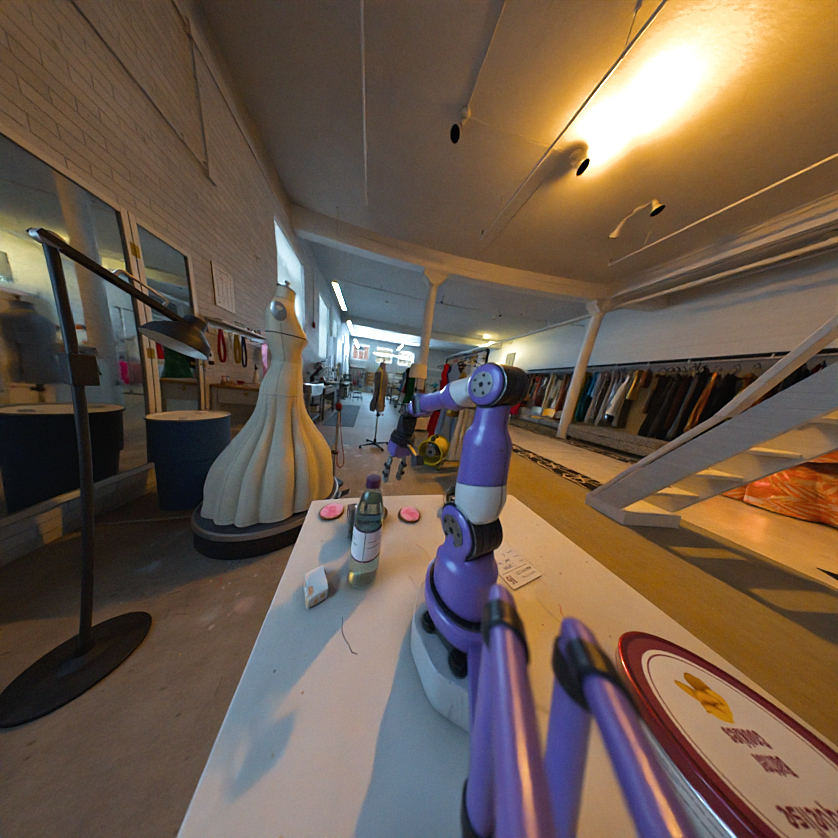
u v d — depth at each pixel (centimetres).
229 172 255.7
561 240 424.9
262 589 114.3
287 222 400.6
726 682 33.5
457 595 30.8
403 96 254.3
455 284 605.5
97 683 86.1
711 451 175.5
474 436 29.1
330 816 24.4
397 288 669.9
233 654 92.3
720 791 24.9
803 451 179.6
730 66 229.3
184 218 200.4
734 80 237.5
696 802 25.8
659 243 430.6
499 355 1235.2
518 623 13.7
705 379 519.6
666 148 287.0
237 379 272.0
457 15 206.9
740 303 513.4
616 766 10.0
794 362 152.0
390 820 24.5
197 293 211.8
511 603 15.2
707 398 500.7
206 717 79.0
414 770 26.9
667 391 555.4
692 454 183.0
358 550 41.3
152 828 64.3
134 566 125.0
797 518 304.8
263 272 321.0
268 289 335.4
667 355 595.6
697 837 8.6
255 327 303.7
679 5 199.9
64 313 72.1
